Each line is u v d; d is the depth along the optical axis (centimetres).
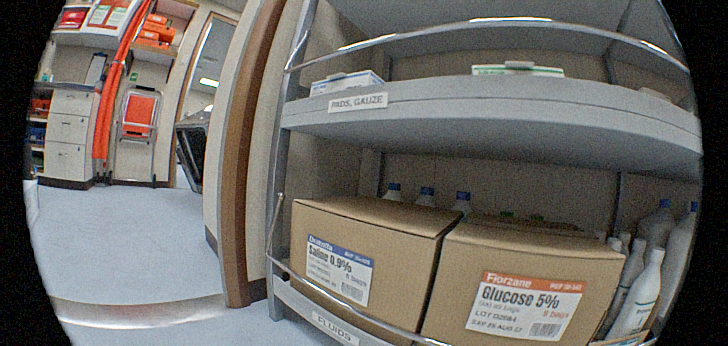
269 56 47.3
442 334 22.8
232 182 42.2
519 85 17.7
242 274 43.9
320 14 58.5
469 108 21.1
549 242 20.4
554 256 16.2
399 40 63.3
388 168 77.3
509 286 18.9
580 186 38.8
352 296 32.1
